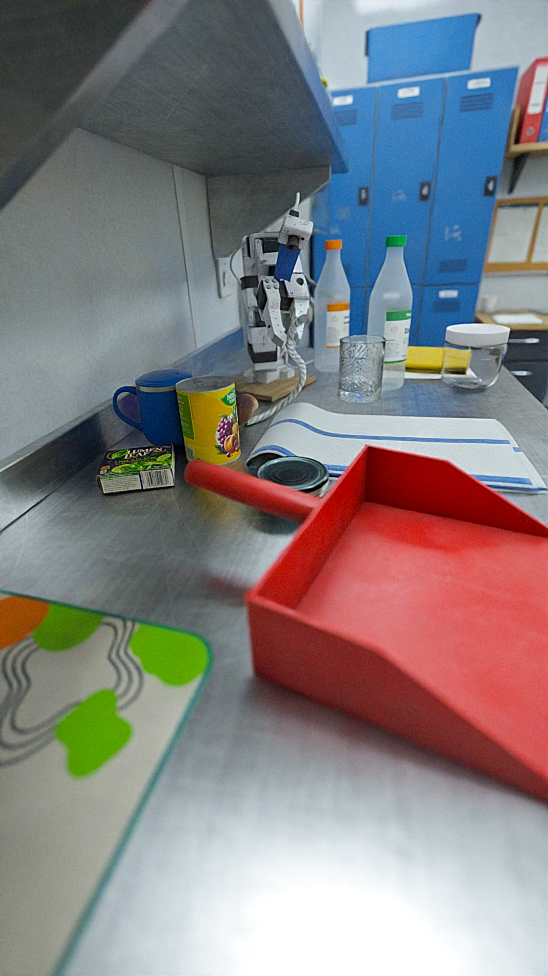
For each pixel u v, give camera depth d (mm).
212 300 1042
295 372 968
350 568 367
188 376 591
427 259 2244
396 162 2076
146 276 739
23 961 171
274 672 271
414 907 180
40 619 334
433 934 173
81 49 240
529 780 210
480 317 2447
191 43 341
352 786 222
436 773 225
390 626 309
